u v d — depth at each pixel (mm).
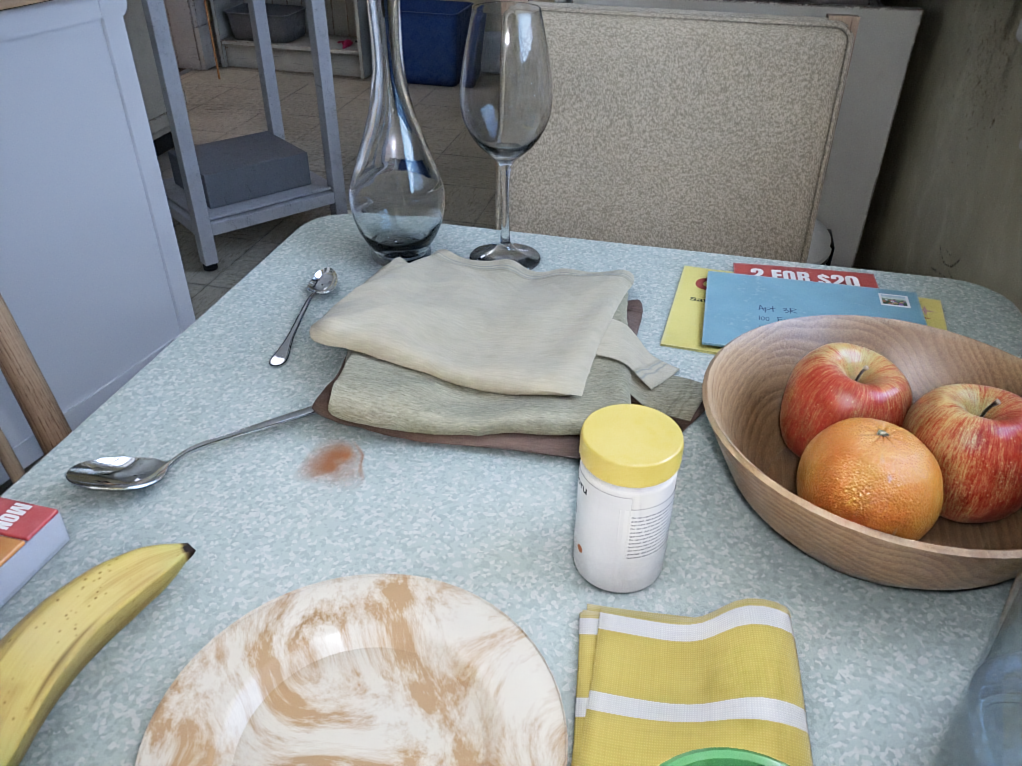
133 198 1613
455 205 2857
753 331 564
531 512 526
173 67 2114
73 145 1464
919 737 403
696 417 607
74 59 1430
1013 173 933
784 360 578
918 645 447
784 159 1041
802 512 429
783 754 376
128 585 438
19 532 471
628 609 463
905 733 404
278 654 420
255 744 389
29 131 1382
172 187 2553
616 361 626
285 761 382
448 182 3032
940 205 1190
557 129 1086
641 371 630
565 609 462
